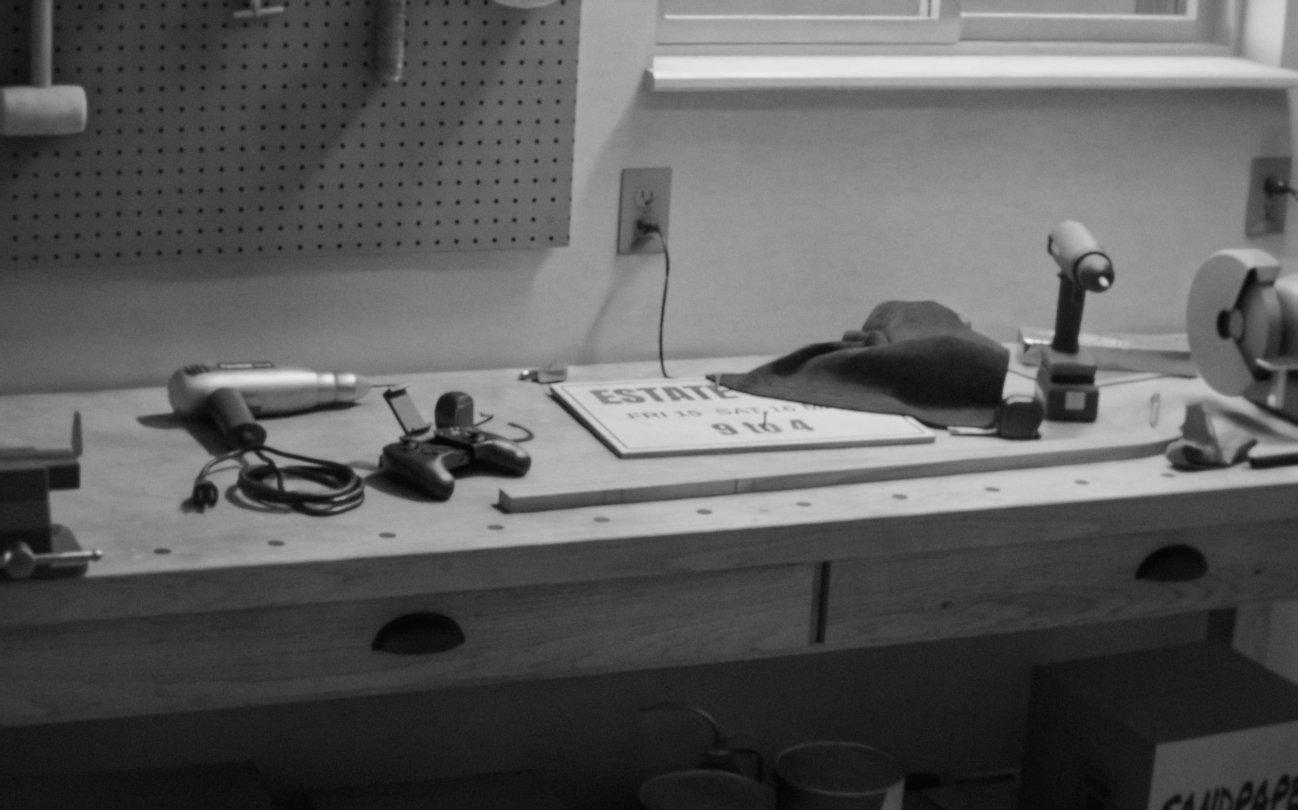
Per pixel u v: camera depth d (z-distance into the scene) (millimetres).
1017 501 3067
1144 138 3791
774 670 3799
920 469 3132
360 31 3296
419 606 2873
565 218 3467
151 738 3470
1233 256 3395
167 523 2831
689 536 2909
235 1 3226
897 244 3687
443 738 3631
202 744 3500
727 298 3611
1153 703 3599
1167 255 3860
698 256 3578
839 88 3554
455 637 2881
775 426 3270
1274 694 3649
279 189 3312
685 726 3769
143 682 2777
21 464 2590
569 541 2857
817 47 3672
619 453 3149
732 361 3596
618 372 3512
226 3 3222
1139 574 3219
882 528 2998
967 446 3270
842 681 3847
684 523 2928
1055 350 3450
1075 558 3179
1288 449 3331
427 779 3363
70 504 2872
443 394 3180
